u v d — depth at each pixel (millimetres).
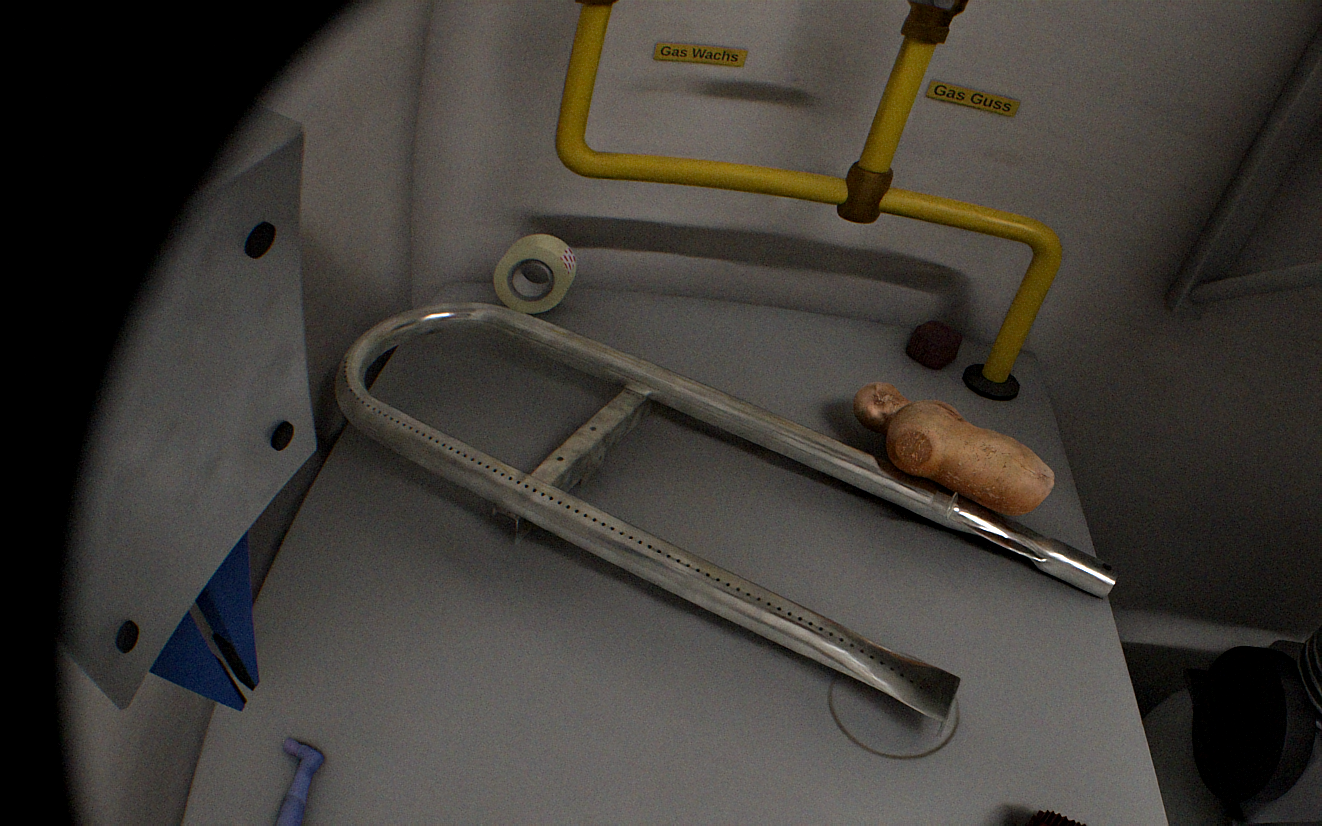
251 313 84
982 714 399
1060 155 510
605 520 334
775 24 396
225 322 78
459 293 463
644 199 484
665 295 526
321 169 280
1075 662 438
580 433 387
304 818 247
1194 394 706
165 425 75
